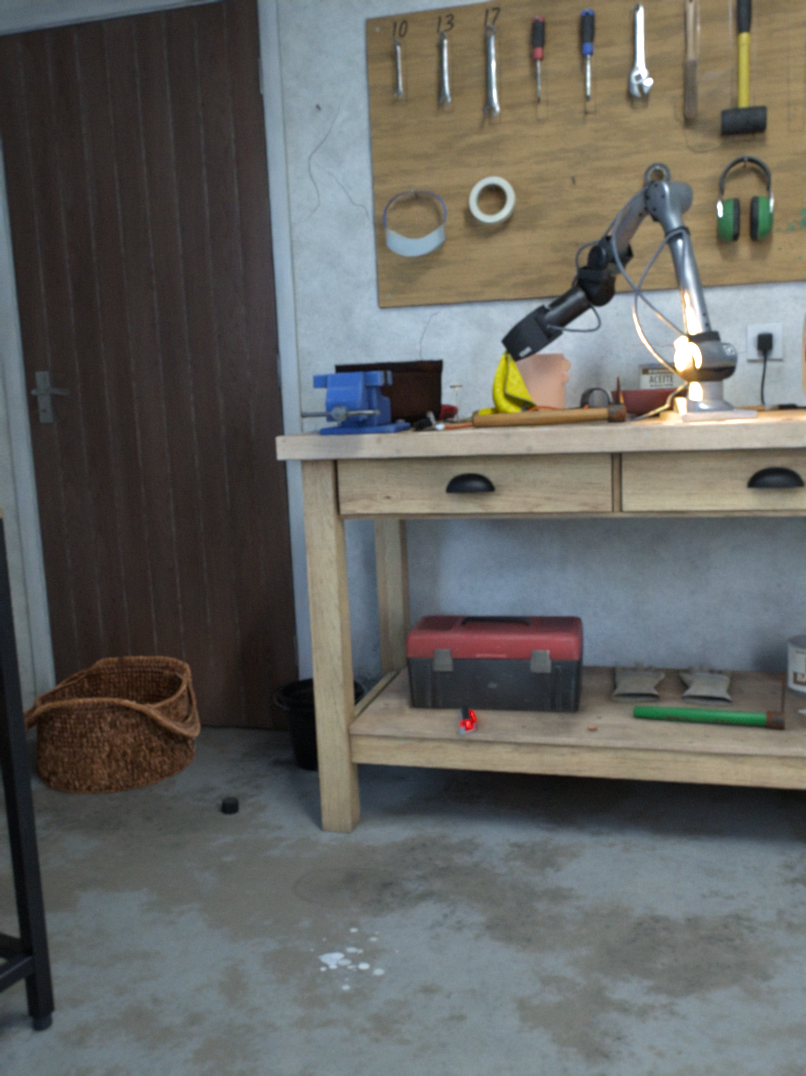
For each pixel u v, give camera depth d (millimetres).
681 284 2025
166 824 2390
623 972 1719
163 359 2907
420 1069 1499
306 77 2669
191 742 2768
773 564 2557
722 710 2179
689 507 1999
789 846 2142
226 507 2929
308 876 2105
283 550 2904
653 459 2002
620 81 2454
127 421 2968
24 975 1590
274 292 2792
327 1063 1521
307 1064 1521
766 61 2365
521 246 2577
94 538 3059
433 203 2617
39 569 3116
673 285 2497
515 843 2212
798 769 2036
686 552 2608
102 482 3022
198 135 2774
